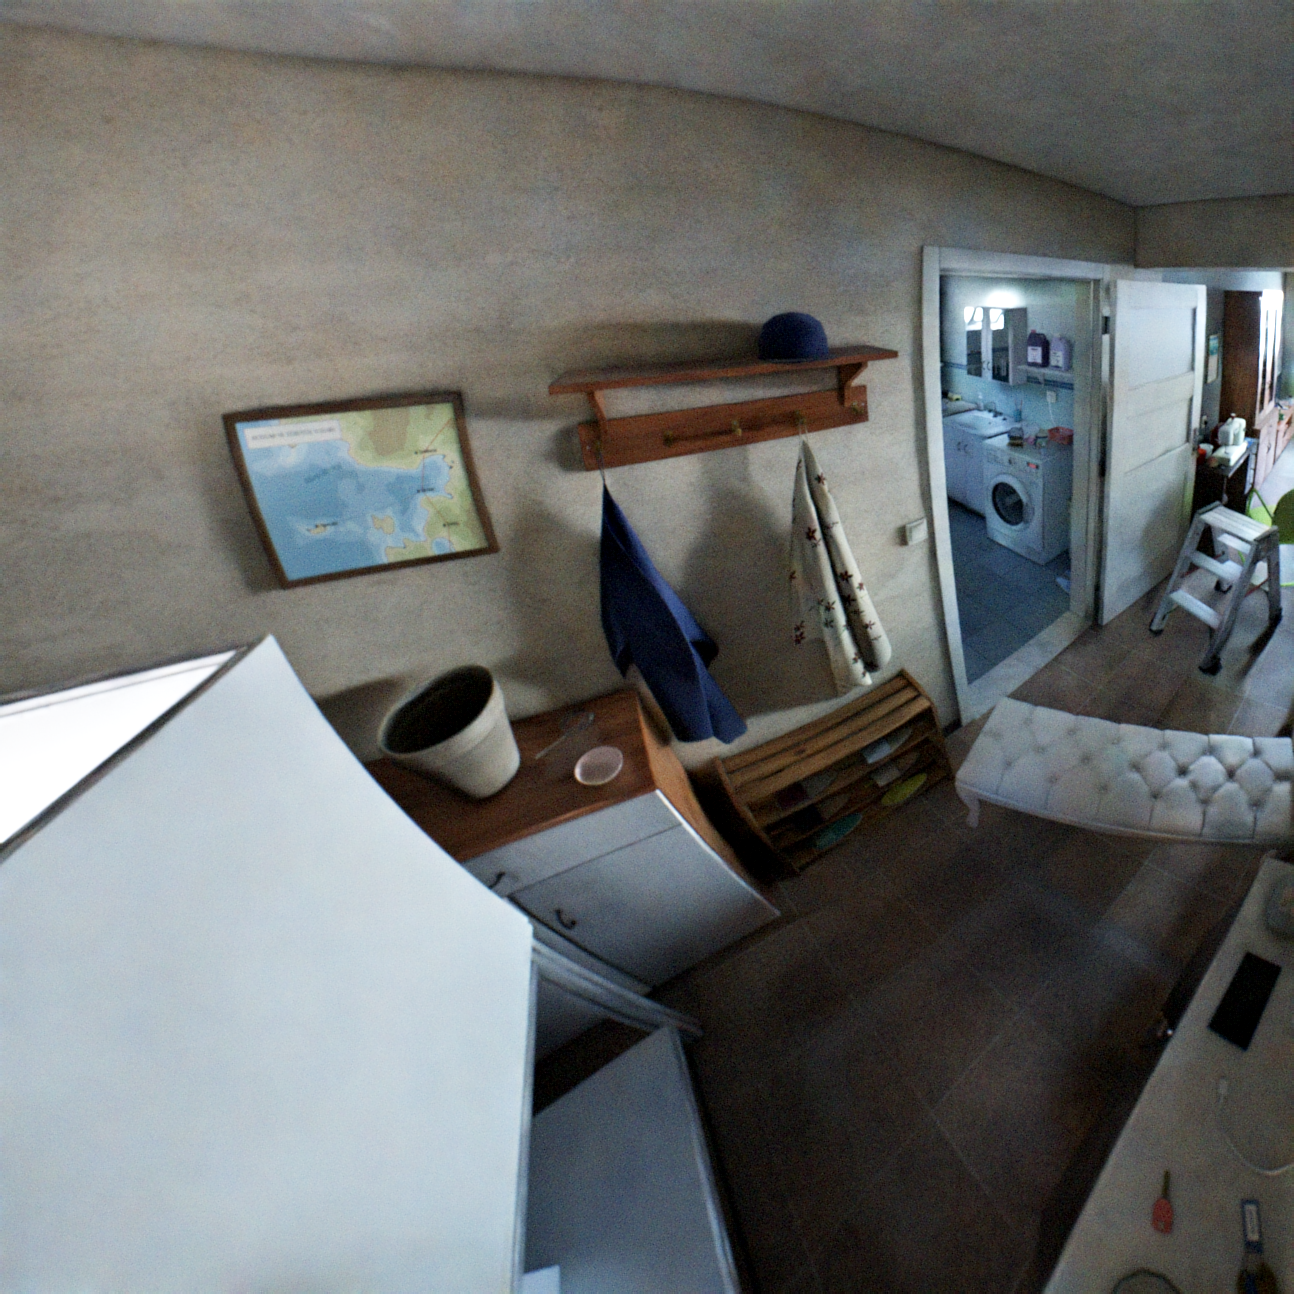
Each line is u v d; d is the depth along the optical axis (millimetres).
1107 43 744
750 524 904
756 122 866
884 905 587
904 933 503
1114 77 888
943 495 1410
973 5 614
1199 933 520
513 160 418
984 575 2728
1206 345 3386
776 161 925
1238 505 3555
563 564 504
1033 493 2862
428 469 274
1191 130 1185
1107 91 962
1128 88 940
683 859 325
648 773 373
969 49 761
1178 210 2188
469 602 293
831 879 632
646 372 629
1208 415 3560
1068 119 1147
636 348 694
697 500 798
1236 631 2093
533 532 460
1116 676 1829
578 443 577
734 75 710
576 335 580
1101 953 487
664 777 428
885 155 1176
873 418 1208
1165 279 2701
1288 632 2012
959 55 782
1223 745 1010
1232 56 750
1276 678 1682
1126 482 2243
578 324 583
